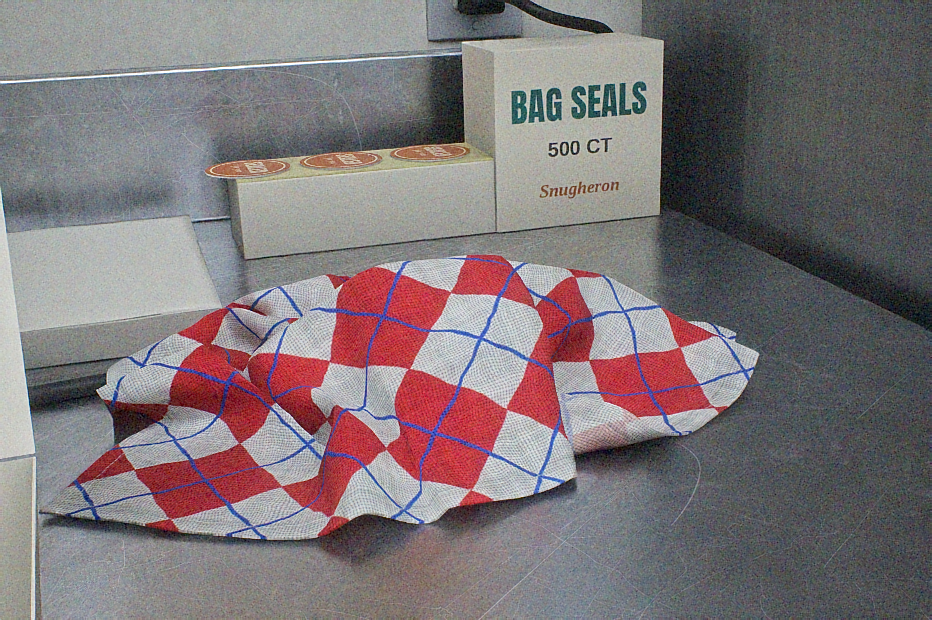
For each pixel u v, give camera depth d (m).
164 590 0.337
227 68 0.734
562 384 0.459
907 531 0.356
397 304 0.428
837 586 0.328
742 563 0.342
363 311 0.429
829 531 0.358
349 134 0.770
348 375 0.427
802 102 0.637
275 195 0.662
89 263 0.603
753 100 0.686
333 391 0.422
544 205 0.713
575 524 0.366
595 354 0.471
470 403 0.401
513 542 0.357
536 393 0.407
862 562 0.340
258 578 0.341
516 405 0.404
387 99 0.771
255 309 0.491
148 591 0.336
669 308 0.565
